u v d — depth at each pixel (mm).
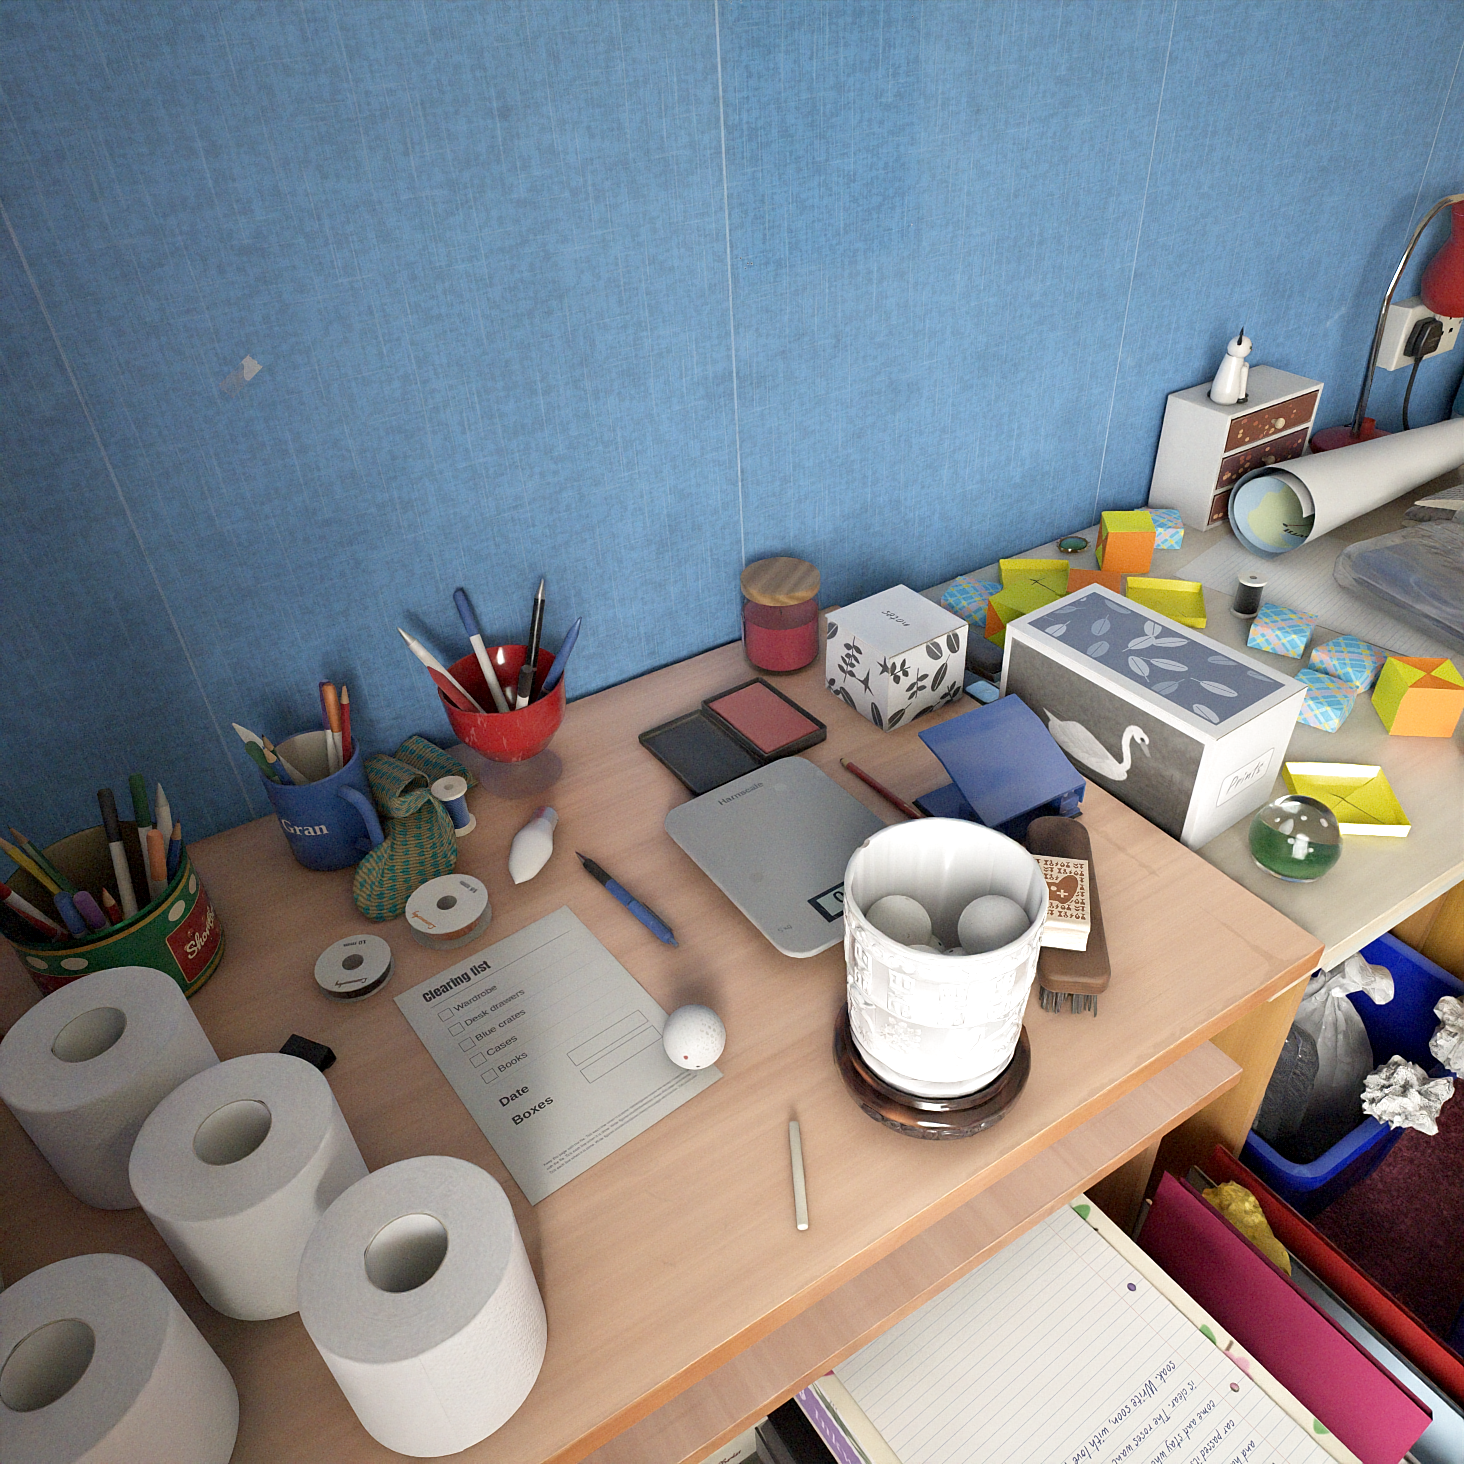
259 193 764
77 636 845
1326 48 1232
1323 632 1189
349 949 838
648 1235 659
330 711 899
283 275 797
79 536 811
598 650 1114
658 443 1031
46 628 831
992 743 916
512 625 1046
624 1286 635
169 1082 663
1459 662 1132
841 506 1190
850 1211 665
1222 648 949
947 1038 642
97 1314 530
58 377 755
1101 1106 733
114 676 875
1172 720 880
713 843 897
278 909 895
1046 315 1209
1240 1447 675
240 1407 593
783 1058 755
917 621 1037
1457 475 1477
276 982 832
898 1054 664
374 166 793
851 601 1270
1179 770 894
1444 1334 1309
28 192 698
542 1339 600
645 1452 638
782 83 922
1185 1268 978
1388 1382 822
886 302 1088
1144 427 1393
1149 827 921
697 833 907
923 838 695
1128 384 1336
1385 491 1333
